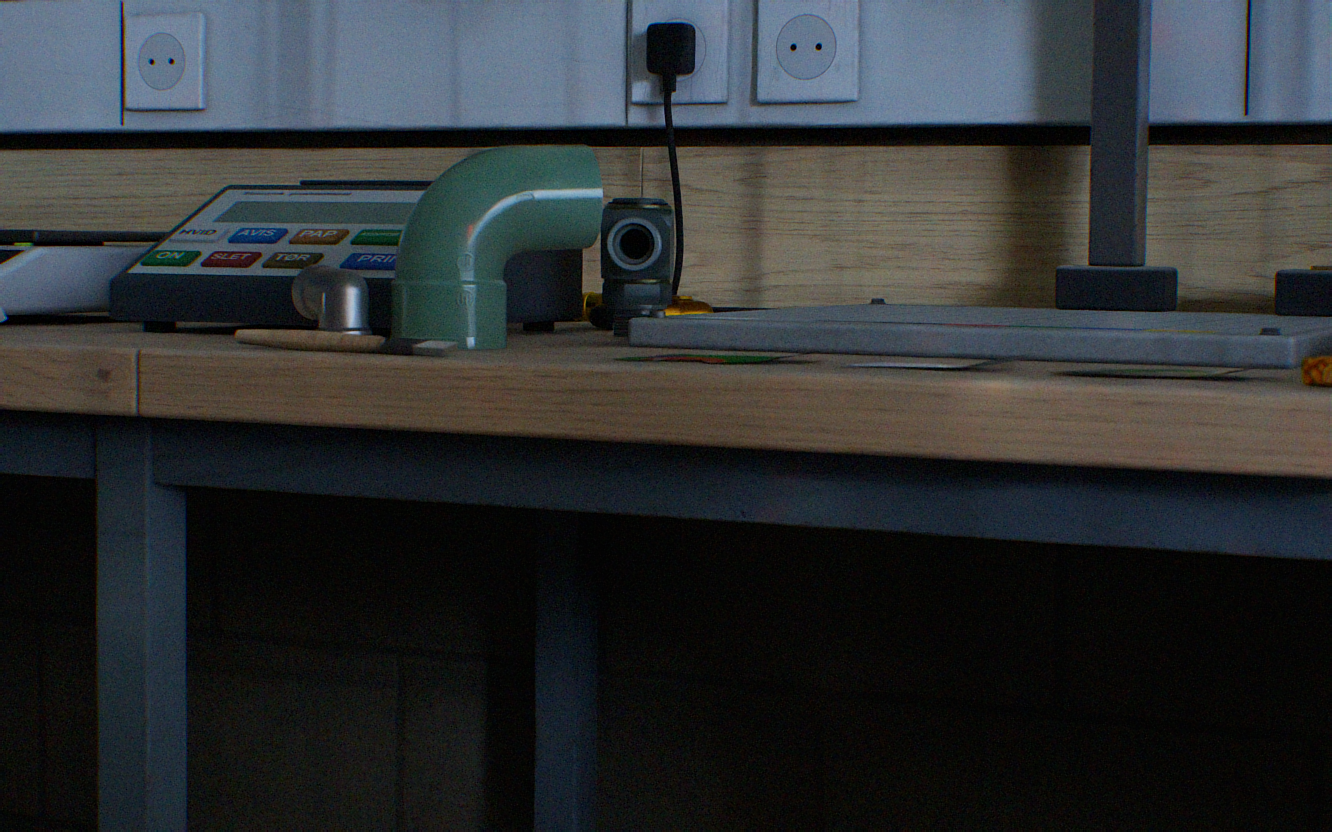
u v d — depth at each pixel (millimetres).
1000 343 1369
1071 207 1838
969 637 1923
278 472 1416
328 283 1407
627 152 1990
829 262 1922
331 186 1688
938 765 1941
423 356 1329
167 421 1446
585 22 1963
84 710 2294
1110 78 1720
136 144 2230
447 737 2129
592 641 2006
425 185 1689
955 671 1930
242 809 2225
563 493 1338
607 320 1719
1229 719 1841
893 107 1858
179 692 1487
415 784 2146
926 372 1234
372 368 1320
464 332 1406
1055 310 1712
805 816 1991
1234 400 1127
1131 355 1338
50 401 1413
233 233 1631
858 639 1963
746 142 1978
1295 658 1817
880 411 1200
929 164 1883
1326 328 1435
